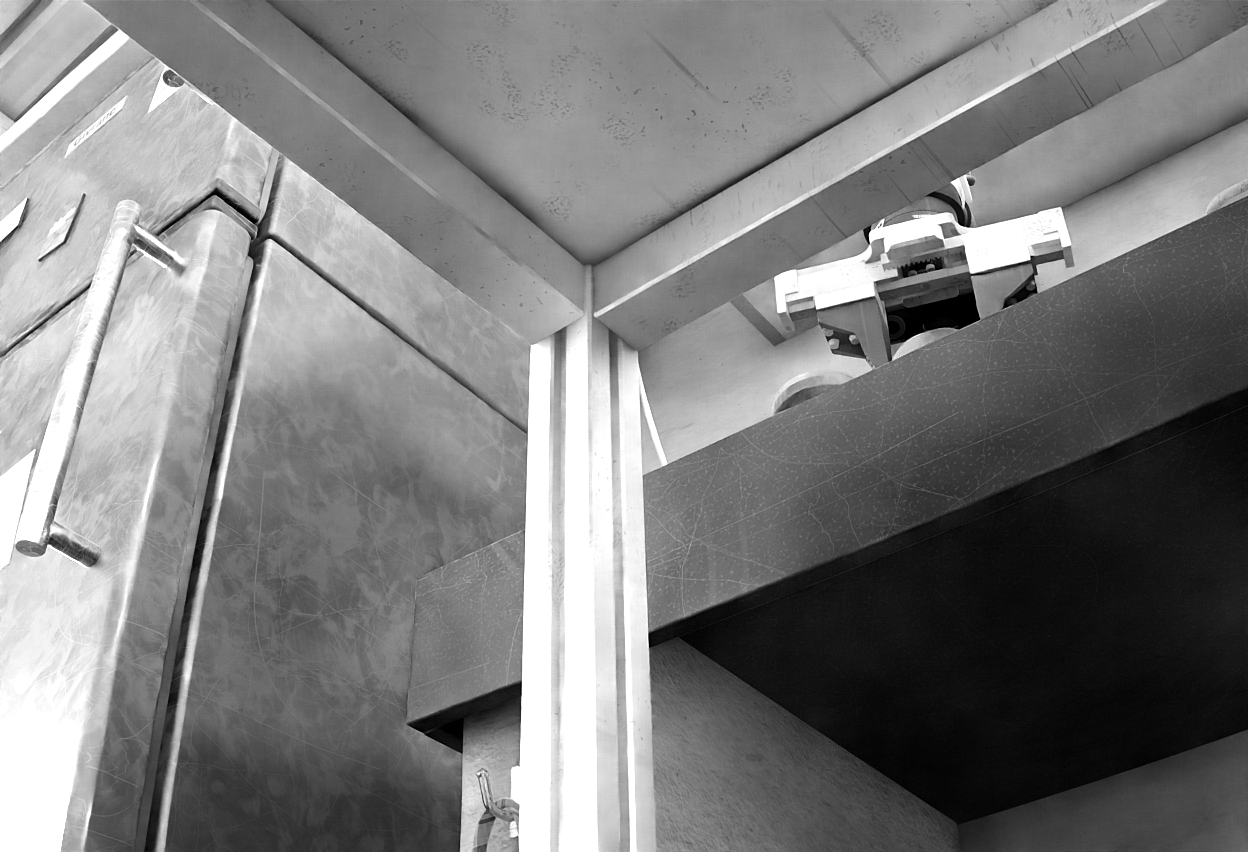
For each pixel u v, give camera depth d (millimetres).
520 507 1333
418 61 607
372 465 1170
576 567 599
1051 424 666
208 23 541
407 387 1257
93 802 802
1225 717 1039
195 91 1242
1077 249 1427
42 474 917
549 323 690
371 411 1198
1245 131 1361
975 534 819
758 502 761
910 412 726
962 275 841
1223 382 616
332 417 1150
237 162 1175
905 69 616
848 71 617
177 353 1027
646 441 1692
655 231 688
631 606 606
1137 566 855
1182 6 543
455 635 860
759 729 944
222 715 920
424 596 898
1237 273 640
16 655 939
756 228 642
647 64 613
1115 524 816
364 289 1261
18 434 1148
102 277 1037
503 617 841
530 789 550
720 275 666
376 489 1161
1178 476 779
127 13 535
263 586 1004
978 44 605
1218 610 904
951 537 821
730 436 800
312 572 1055
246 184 1174
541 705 571
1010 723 1025
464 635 854
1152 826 1070
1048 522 812
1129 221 1402
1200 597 889
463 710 831
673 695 866
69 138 1525
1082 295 694
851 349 858
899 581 858
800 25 597
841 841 978
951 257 842
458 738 861
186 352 1032
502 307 680
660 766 820
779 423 782
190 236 1118
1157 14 546
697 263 660
